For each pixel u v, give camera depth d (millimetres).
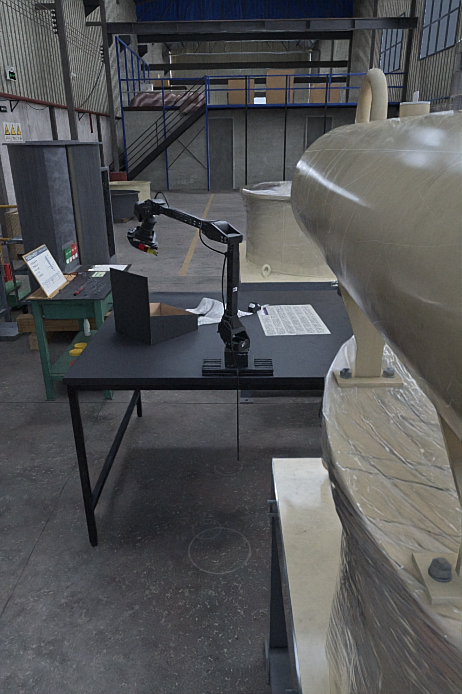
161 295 3242
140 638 2014
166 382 2122
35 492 2865
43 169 4312
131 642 1998
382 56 21475
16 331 5320
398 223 328
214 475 2987
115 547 2468
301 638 1006
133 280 2402
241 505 2739
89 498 2366
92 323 4883
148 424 3536
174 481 2940
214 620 2085
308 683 922
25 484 2933
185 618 2095
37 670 1897
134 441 3338
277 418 3588
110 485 2914
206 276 7368
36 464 3114
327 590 1112
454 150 308
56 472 3036
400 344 327
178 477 2974
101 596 2203
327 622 1038
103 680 1859
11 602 2180
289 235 3628
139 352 2370
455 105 426
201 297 3188
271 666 1699
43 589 2241
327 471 1509
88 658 1939
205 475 2988
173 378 2114
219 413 3665
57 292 3712
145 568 2344
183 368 2196
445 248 255
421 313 273
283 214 3603
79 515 2683
